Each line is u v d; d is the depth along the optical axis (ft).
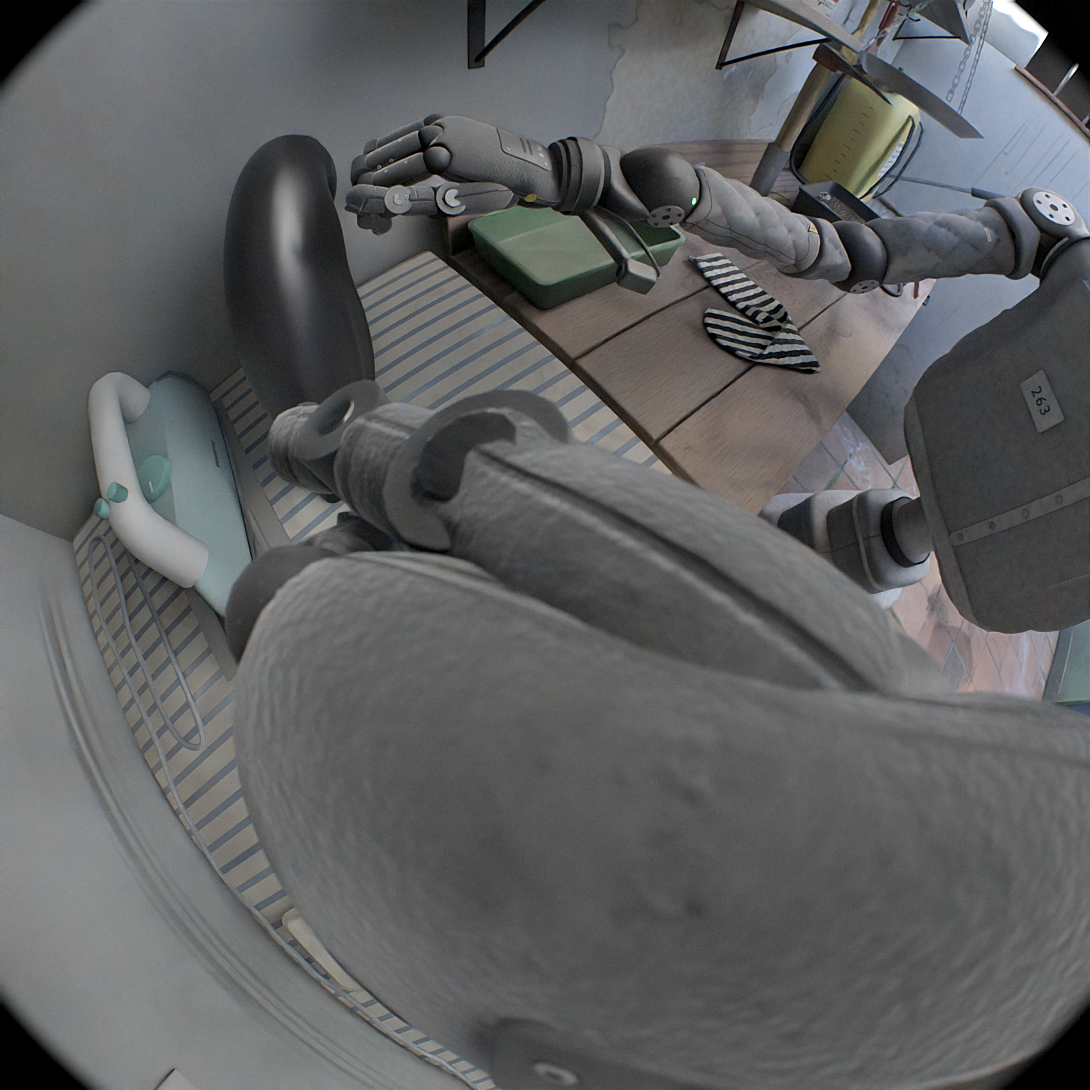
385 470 0.167
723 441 1.335
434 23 0.558
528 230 1.530
